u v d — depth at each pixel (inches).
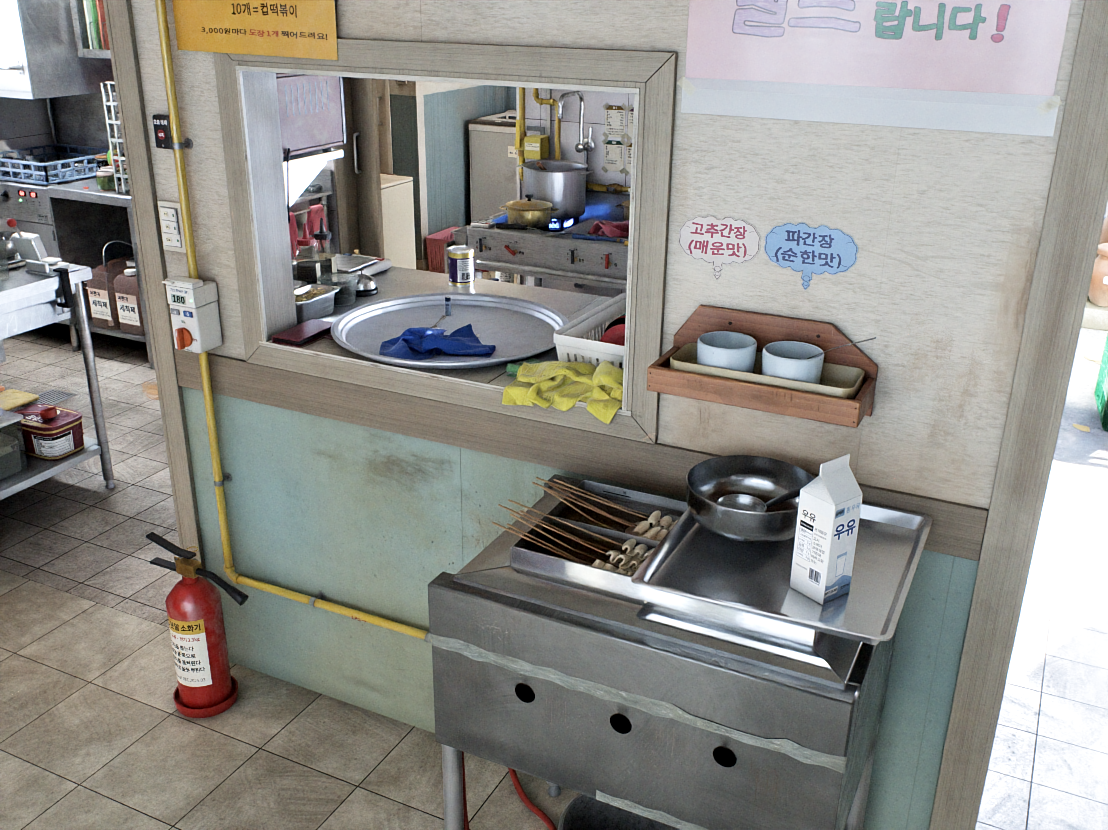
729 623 67.89
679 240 78.43
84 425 181.21
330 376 97.48
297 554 108.47
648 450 85.24
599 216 178.08
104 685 115.20
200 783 101.41
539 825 96.83
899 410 75.48
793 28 69.85
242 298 99.04
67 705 112.00
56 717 110.18
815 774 64.23
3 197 209.10
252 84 91.95
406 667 106.98
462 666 74.40
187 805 98.71
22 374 203.83
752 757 65.89
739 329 78.19
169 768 103.28
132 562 139.28
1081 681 117.59
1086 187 64.95
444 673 75.43
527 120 179.64
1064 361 68.91
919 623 80.38
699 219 77.19
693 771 68.37
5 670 117.50
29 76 194.88
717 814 68.69
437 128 271.33
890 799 86.84
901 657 82.02
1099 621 128.67
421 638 102.38
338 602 108.18
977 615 77.48
